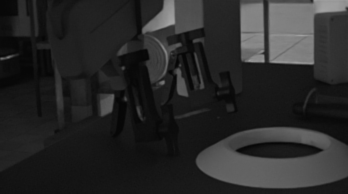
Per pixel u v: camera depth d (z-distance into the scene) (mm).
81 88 4012
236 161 687
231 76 1030
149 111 769
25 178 702
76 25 675
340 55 1075
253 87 1084
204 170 702
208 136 827
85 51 686
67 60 686
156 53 3925
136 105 784
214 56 1001
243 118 902
